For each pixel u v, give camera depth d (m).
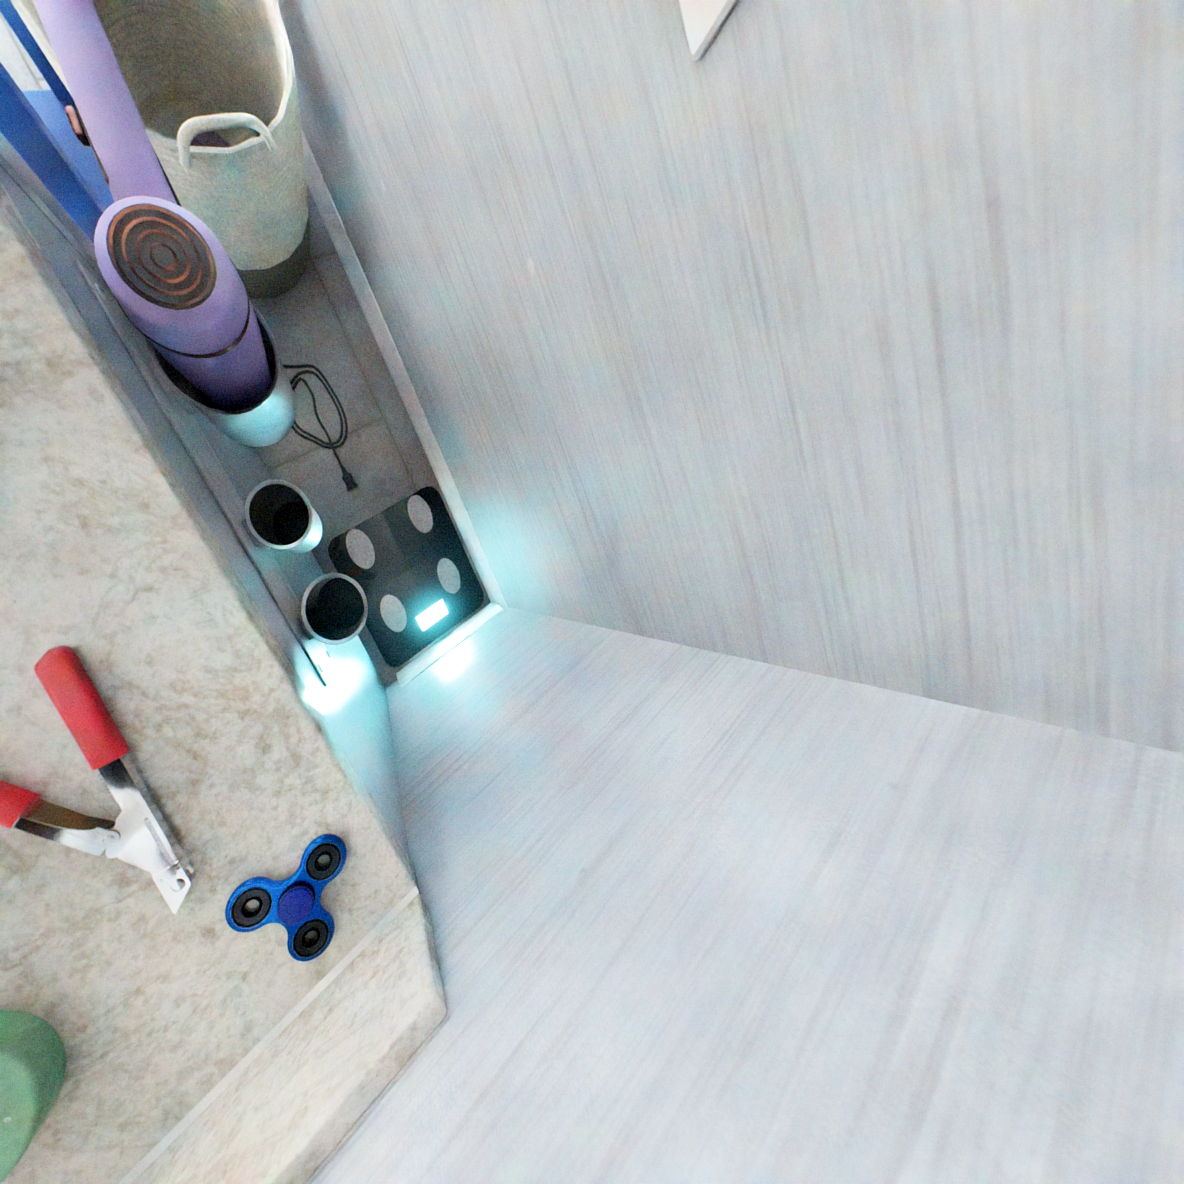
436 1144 0.216
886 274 0.207
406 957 0.296
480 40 0.361
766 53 0.209
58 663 0.227
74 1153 0.249
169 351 0.333
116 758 0.241
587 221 0.348
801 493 0.294
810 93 0.202
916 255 0.196
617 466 0.458
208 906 0.276
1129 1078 0.135
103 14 0.672
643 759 0.374
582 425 0.480
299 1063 0.269
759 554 0.348
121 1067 0.258
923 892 0.200
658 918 0.253
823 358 0.246
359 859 0.323
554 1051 0.224
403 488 1.085
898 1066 0.161
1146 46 0.133
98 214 0.443
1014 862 0.192
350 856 0.320
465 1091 0.230
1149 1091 0.132
